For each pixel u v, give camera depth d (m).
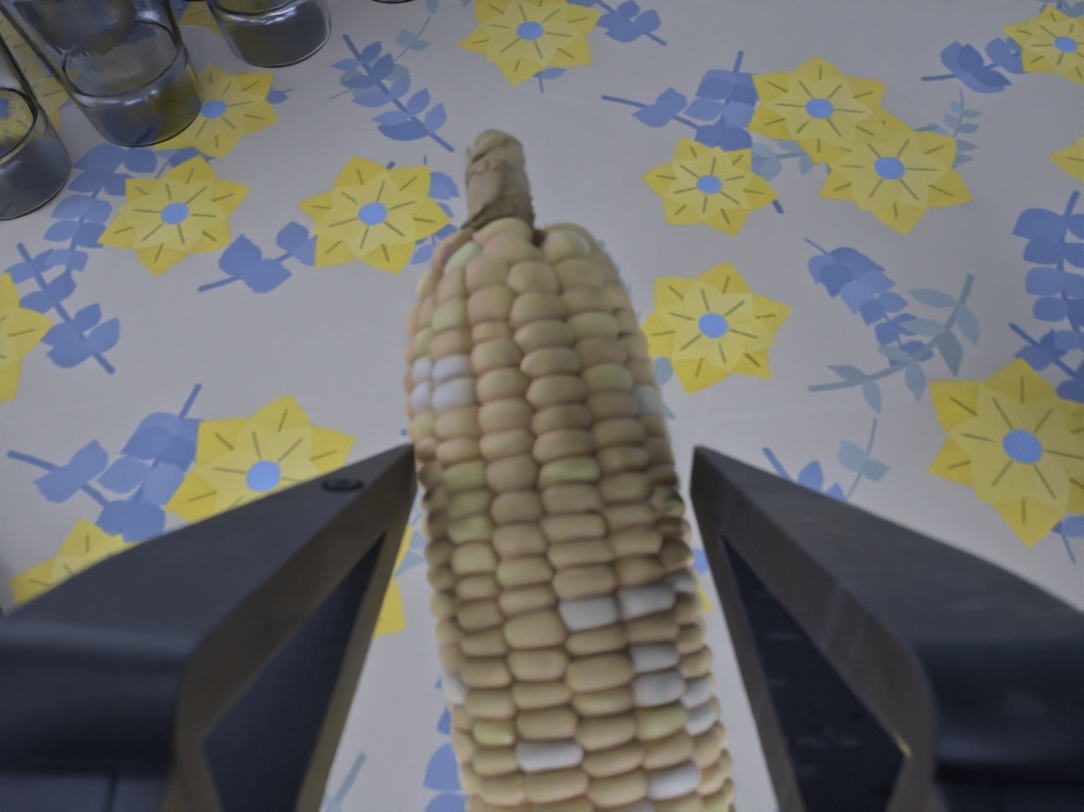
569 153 0.459
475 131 0.469
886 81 0.476
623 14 0.510
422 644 0.339
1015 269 0.414
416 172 0.456
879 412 0.380
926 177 0.443
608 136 0.464
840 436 0.375
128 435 0.388
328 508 0.108
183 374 0.402
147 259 0.435
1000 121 0.459
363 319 0.413
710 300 0.411
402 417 0.387
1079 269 0.413
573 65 0.491
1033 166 0.444
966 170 0.444
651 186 0.446
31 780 0.070
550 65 0.491
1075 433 0.372
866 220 0.431
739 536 0.119
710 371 0.393
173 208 0.450
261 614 0.086
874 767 0.103
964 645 0.072
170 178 0.460
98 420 0.392
